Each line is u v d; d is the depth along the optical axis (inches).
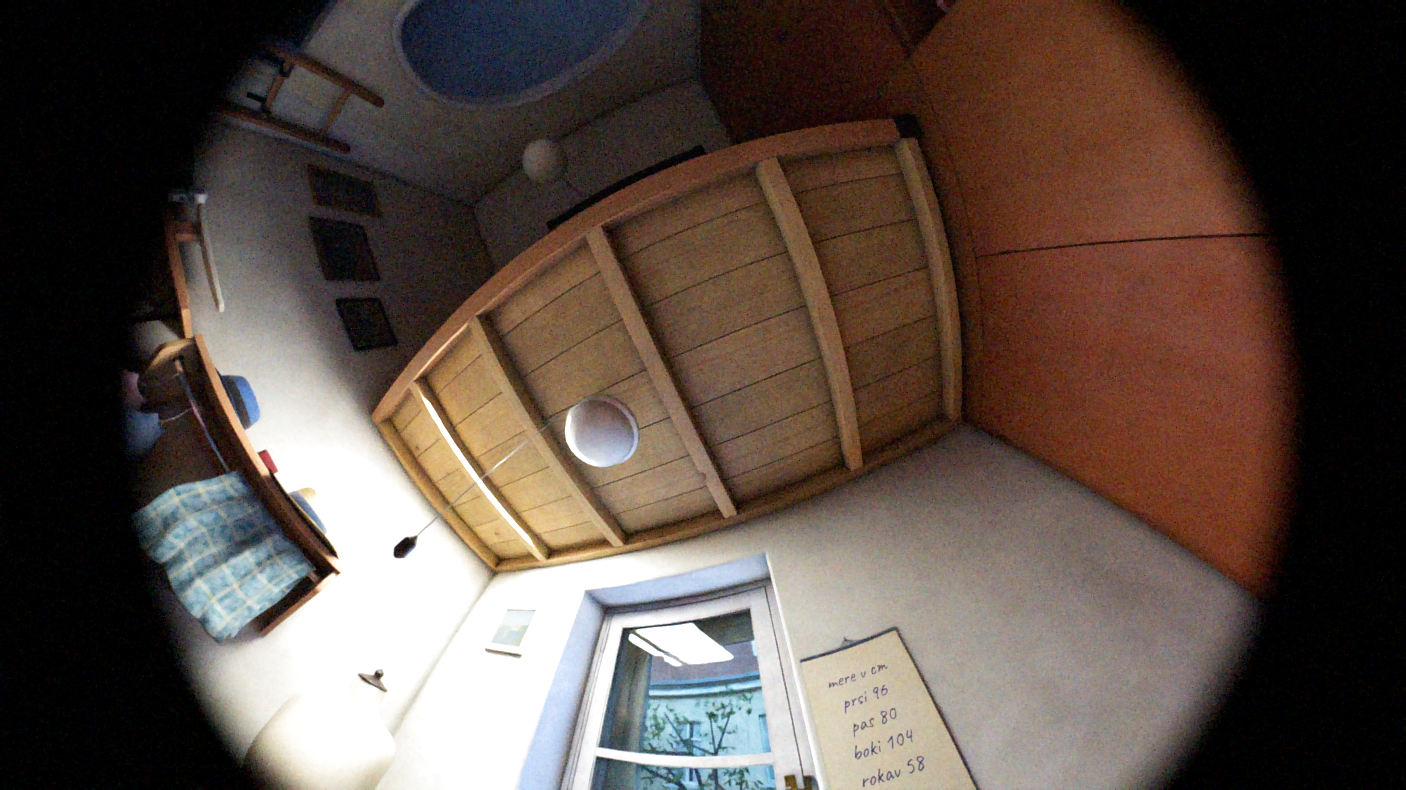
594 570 33.28
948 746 5.57
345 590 13.62
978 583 12.84
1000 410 21.27
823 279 21.58
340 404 20.31
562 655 21.06
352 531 17.76
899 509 23.32
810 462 31.89
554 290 23.15
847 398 26.28
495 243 63.30
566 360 26.14
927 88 10.48
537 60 36.27
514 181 55.47
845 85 17.31
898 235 21.20
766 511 31.94
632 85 42.08
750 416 29.22
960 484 21.33
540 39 32.13
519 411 25.96
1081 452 11.72
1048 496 13.75
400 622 18.60
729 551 28.85
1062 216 7.74
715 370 27.11
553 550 38.46
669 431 29.71
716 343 26.03
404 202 32.17
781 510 31.60
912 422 30.15
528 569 37.87
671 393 25.69
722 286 23.83
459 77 32.47
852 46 12.36
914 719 7.88
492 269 65.84
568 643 22.81
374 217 25.16
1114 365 7.74
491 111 30.32
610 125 51.25
